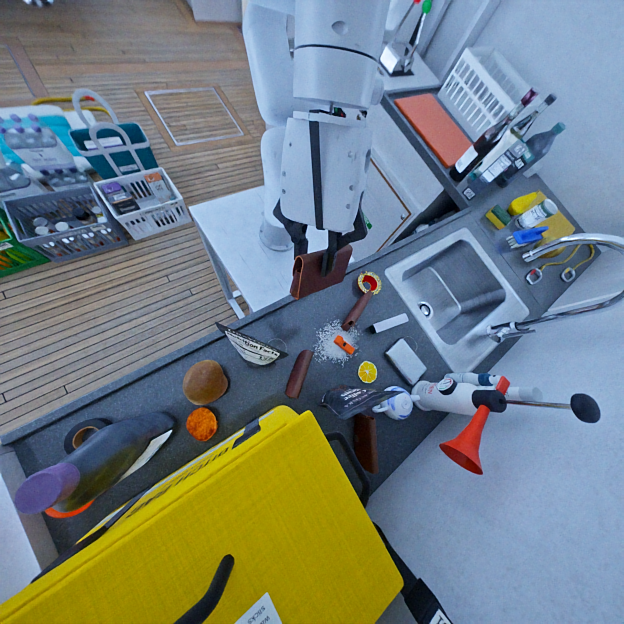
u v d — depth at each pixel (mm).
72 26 1745
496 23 1040
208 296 1433
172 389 462
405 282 958
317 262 308
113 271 1328
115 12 1902
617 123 909
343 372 571
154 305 1334
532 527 290
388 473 530
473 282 910
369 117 1140
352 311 594
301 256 289
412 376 596
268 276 662
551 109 1027
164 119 1726
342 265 361
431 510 390
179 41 2004
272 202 532
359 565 240
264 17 368
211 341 496
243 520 225
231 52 2145
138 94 1728
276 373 527
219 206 685
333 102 189
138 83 1757
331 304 618
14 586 297
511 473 369
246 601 209
